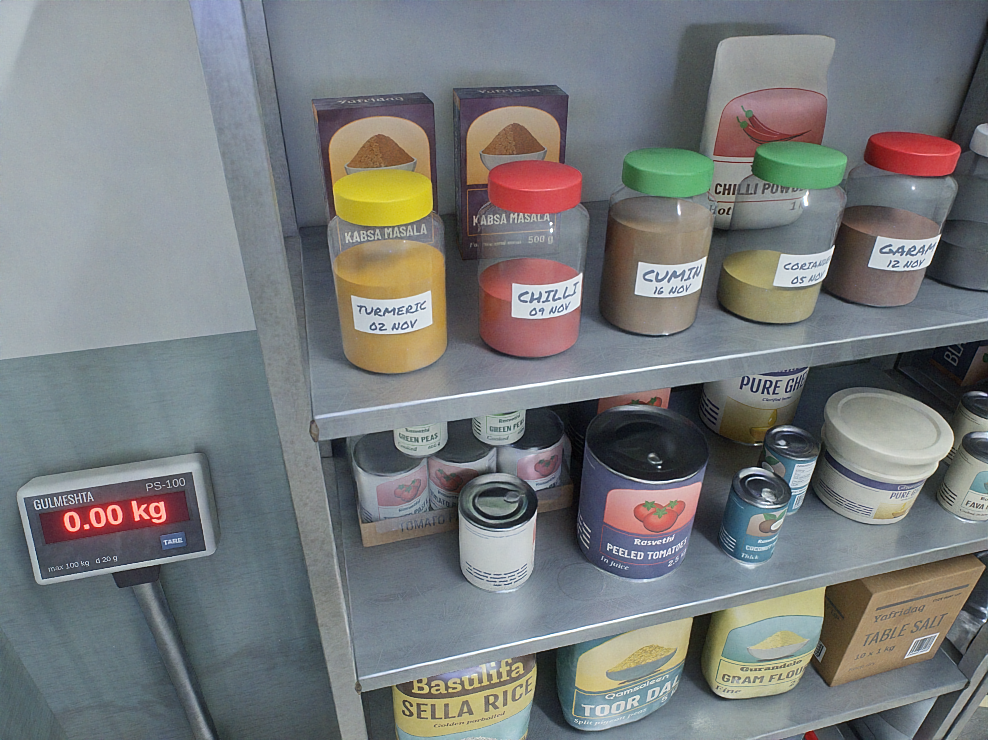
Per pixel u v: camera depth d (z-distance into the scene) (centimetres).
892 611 113.7
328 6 83.3
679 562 93.8
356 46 86.4
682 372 67.5
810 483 108.4
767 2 96.1
